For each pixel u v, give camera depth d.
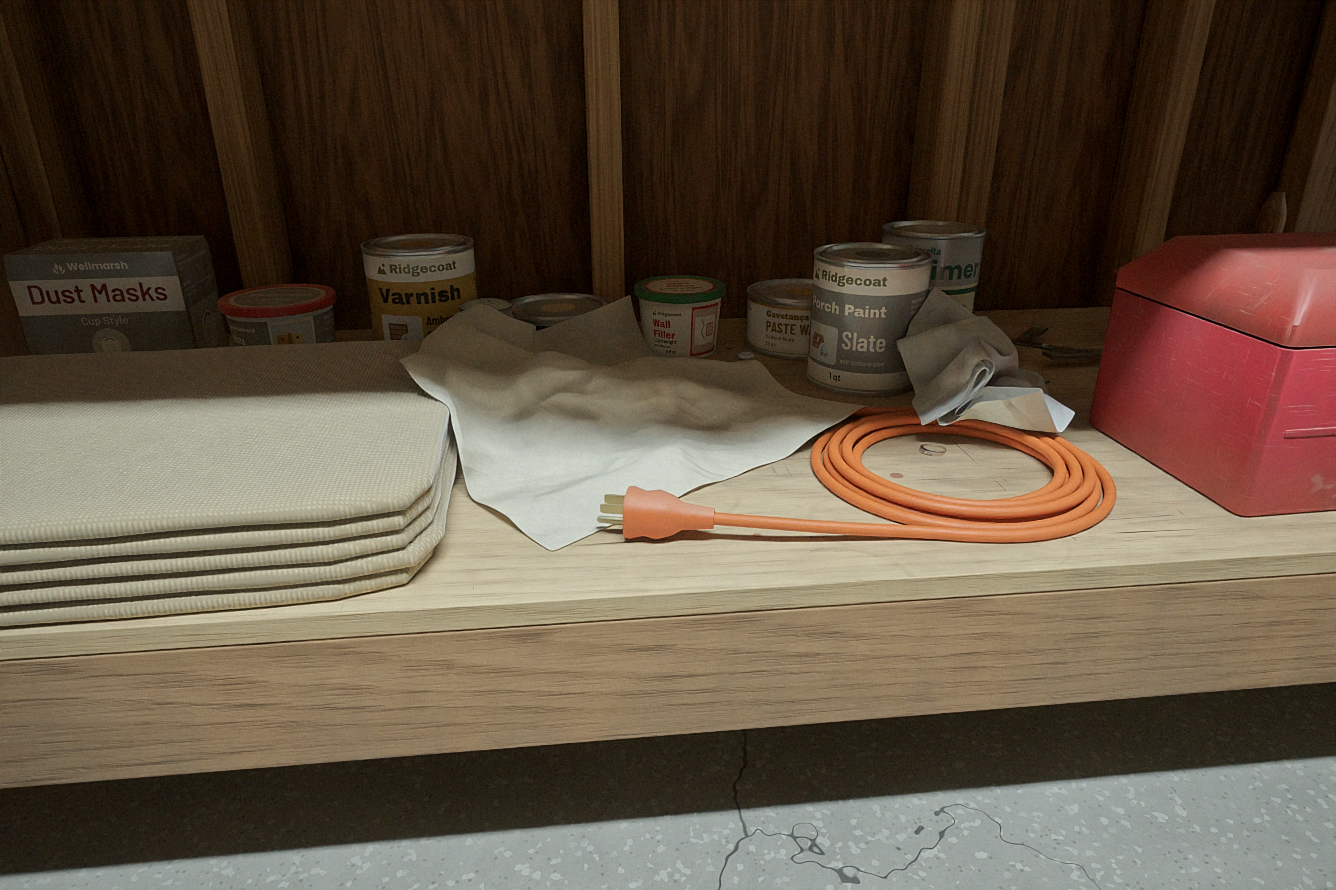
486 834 0.586
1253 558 0.533
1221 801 0.612
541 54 1.012
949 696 0.549
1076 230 1.169
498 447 0.647
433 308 0.831
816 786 0.625
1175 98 1.037
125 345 0.829
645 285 0.912
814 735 0.674
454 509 0.592
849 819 0.597
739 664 0.521
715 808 0.606
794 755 0.654
